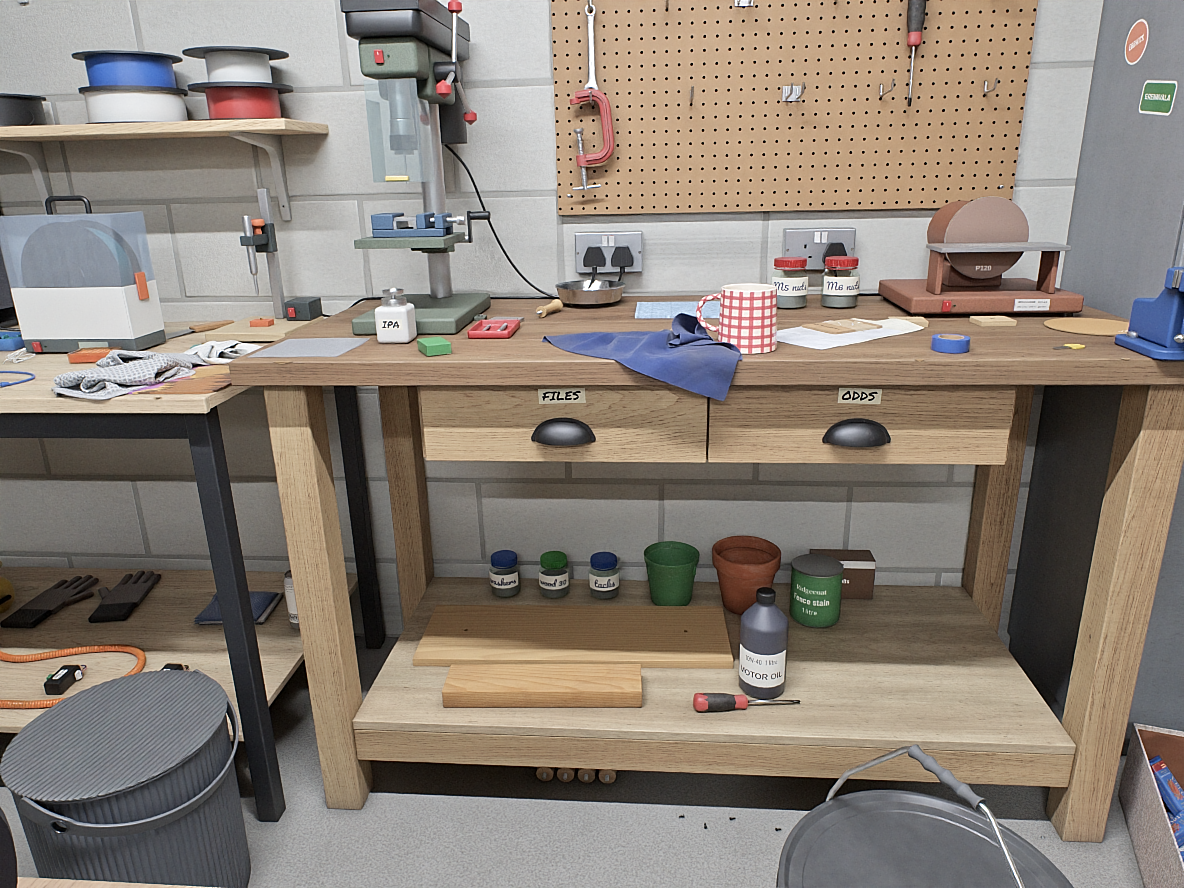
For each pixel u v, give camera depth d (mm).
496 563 1935
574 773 1667
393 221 1454
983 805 802
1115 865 1421
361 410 1981
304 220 1849
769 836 1499
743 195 1733
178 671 1444
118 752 1248
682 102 1687
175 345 1667
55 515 2142
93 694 1385
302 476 1371
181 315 1943
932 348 1241
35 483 2117
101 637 1829
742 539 1926
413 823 1548
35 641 1819
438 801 1601
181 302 1935
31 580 2098
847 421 1263
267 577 2084
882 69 1638
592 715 1529
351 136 1783
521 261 1838
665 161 1725
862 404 1255
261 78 1634
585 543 2043
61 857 1194
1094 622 1365
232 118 1590
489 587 2008
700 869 1432
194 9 1730
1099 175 1600
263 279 1899
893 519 1956
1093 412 1618
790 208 1734
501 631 1782
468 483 2018
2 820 233
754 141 1699
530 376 1243
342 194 1824
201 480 1344
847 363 1198
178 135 1709
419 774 1674
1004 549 1860
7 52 1787
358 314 1679
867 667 1655
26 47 1781
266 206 1735
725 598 1867
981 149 1668
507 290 1861
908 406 1250
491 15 1687
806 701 1555
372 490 2045
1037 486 1859
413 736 1530
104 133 1607
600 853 1471
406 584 2016
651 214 1783
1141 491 1262
